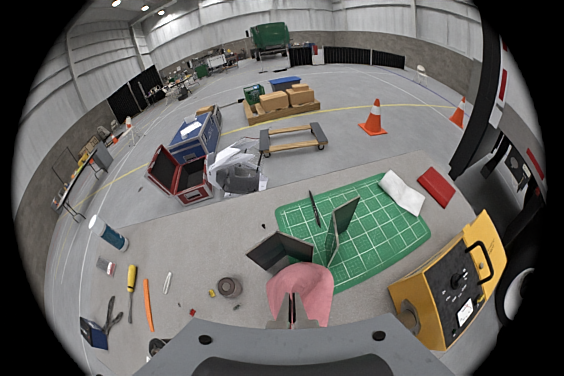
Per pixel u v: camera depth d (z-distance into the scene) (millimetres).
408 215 421
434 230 365
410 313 193
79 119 3689
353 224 443
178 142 1660
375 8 6055
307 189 555
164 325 292
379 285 320
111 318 258
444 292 147
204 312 331
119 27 4105
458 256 174
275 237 308
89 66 3144
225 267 416
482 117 484
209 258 437
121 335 222
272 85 2700
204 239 482
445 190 434
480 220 189
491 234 151
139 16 4987
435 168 519
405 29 5272
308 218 481
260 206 537
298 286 158
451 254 184
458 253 178
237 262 423
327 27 12587
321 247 417
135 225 555
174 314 321
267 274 392
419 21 3699
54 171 2121
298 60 5644
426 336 133
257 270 402
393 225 413
